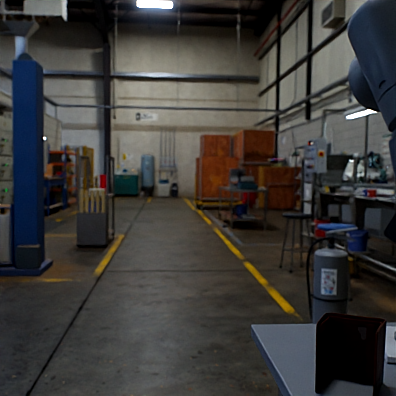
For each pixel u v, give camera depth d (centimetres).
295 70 1613.6
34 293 439.1
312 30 1441.1
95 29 2181.1
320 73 1364.6
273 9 1959.8
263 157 1869.5
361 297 438.7
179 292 449.1
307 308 400.7
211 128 2249.8
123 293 442.9
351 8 1141.3
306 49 1500.7
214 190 1468.6
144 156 2164.7
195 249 702.5
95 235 701.6
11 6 2043.6
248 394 243.4
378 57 50.2
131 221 1087.9
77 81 2187.2
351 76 61.2
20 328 341.1
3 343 311.1
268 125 2038.7
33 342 313.6
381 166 922.1
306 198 1243.1
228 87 2245.8
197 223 1064.3
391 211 827.9
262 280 503.3
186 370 272.1
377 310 397.2
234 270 553.9
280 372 85.9
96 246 706.0
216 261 609.0
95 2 1810.9
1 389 245.7
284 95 1771.1
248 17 2142.3
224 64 2238.3
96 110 2201.5
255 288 468.3
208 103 2242.2
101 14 1894.0
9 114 1043.7
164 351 300.5
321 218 643.5
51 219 1114.1
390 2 50.4
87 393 242.4
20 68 512.3
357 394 77.6
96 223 700.8
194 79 2230.6
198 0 1976.1
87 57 2185.0
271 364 90.9
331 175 692.3
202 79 2233.7
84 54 2183.2
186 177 2252.9
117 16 2144.9
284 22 1778.5
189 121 2239.5
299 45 1578.8
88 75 2175.1
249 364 281.7
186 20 2198.5
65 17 1478.8
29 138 517.1
